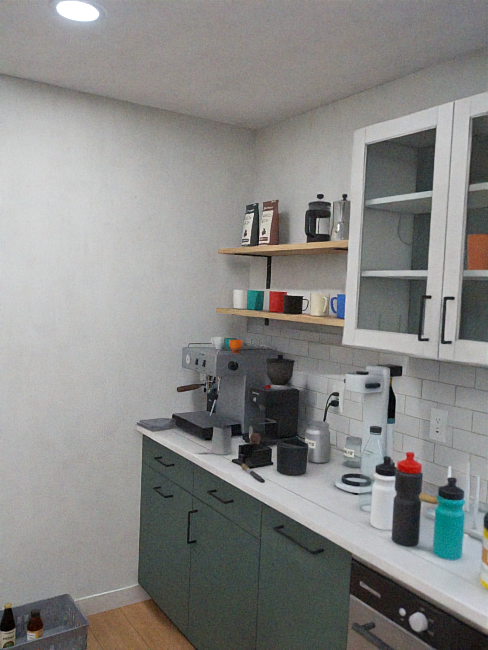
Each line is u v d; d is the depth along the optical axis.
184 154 2.950
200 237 3.033
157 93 2.639
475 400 2.025
